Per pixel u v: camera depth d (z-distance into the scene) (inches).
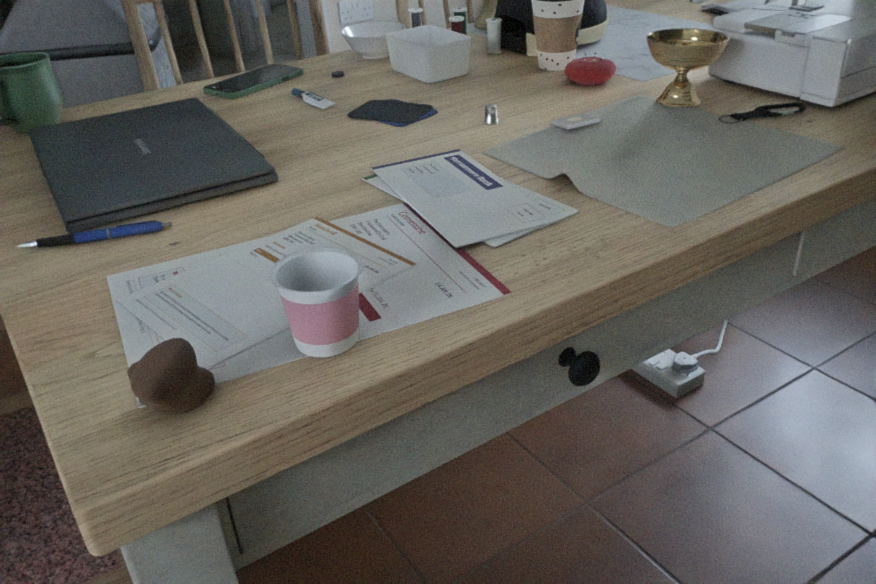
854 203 32.58
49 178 34.29
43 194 34.74
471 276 26.47
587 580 51.10
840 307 76.29
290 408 21.08
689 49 37.50
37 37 78.52
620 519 55.26
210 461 19.75
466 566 52.55
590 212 30.22
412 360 22.63
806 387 66.40
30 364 23.57
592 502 56.73
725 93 41.29
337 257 23.51
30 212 33.14
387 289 26.05
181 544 21.23
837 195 31.56
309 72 49.41
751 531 53.81
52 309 26.24
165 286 26.97
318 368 22.56
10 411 40.61
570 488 58.06
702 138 36.03
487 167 34.64
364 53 50.78
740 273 32.82
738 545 52.87
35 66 40.57
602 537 54.00
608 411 65.10
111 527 18.93
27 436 38.76
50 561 32.02
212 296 26.21
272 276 22.35
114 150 36.90
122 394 22.05
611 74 43.34
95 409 21.54
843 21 39.06
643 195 31.19
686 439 61.77
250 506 23.09
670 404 65.46
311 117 41.87
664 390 66.97
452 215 30.24
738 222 28.81
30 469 36.73
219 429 20.52
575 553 52.97
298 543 55.04
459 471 60.12
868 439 60.78
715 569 51.33
